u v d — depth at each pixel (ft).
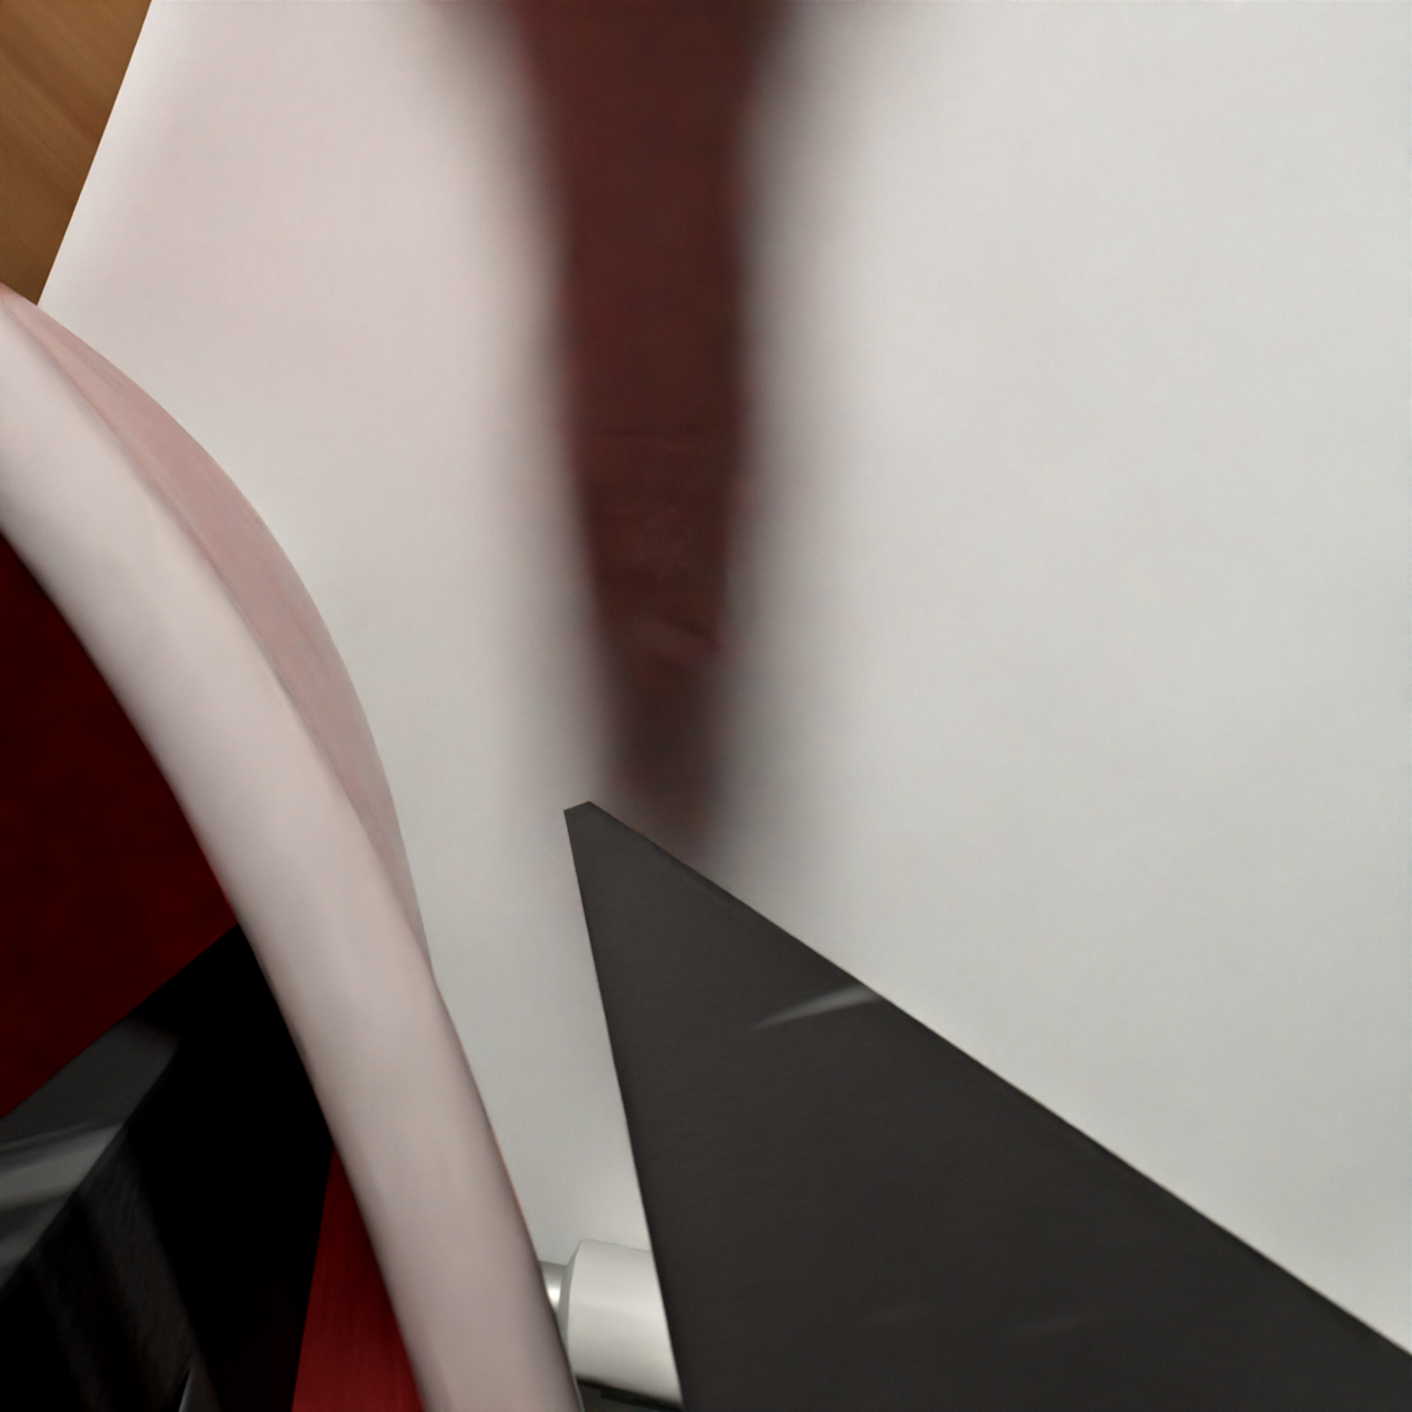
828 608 0.303
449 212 0.317
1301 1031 0.289
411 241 0.322
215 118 0.334
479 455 0.327
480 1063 0.363
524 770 0.340
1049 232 0.272
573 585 0.325
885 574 0.297
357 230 0.326
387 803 0.202
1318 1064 0.289
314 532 0.348
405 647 0.346
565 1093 0.355
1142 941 0.296
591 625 0.325
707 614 0.314
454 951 0.359
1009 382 0.281
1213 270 0.264
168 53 0.334
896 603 0.298
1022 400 0.280
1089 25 0.263
